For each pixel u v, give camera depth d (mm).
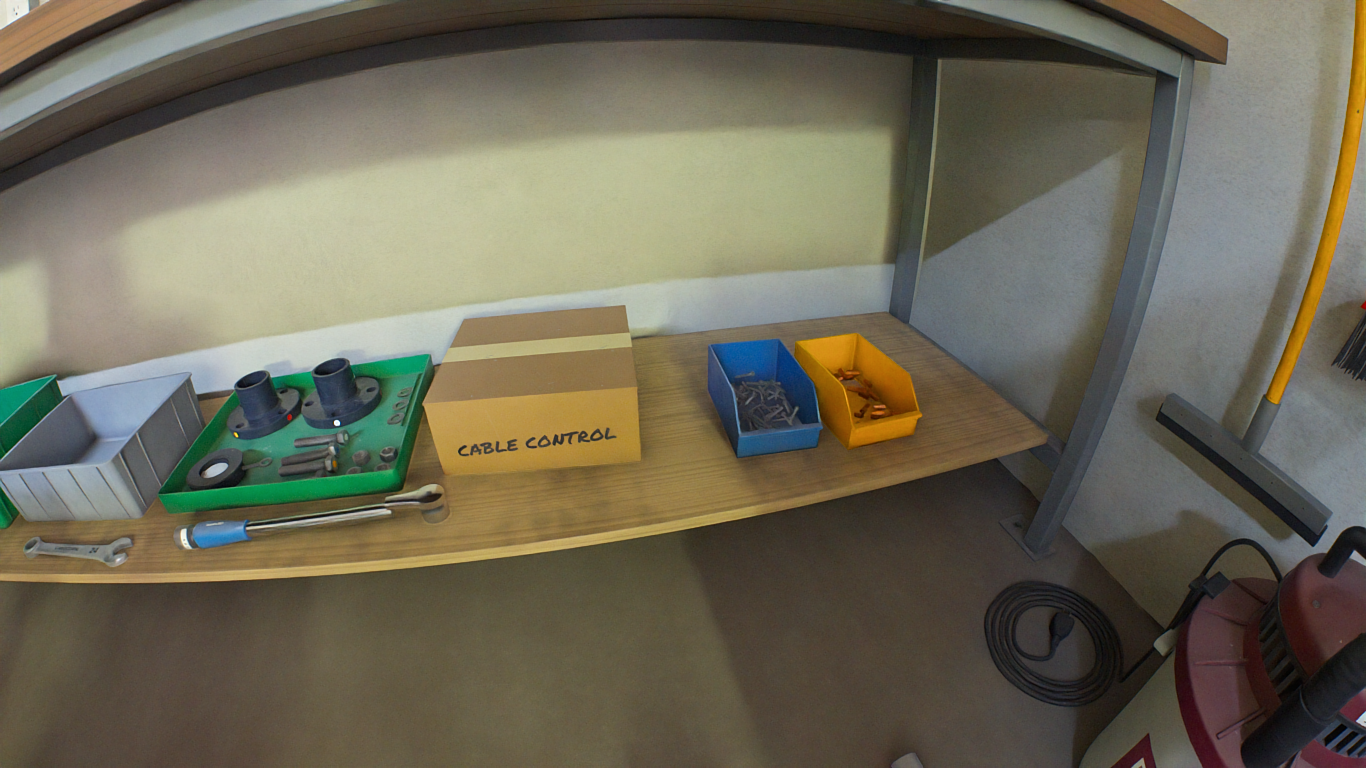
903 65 980
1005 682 617
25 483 545
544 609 796
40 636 599
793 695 652
